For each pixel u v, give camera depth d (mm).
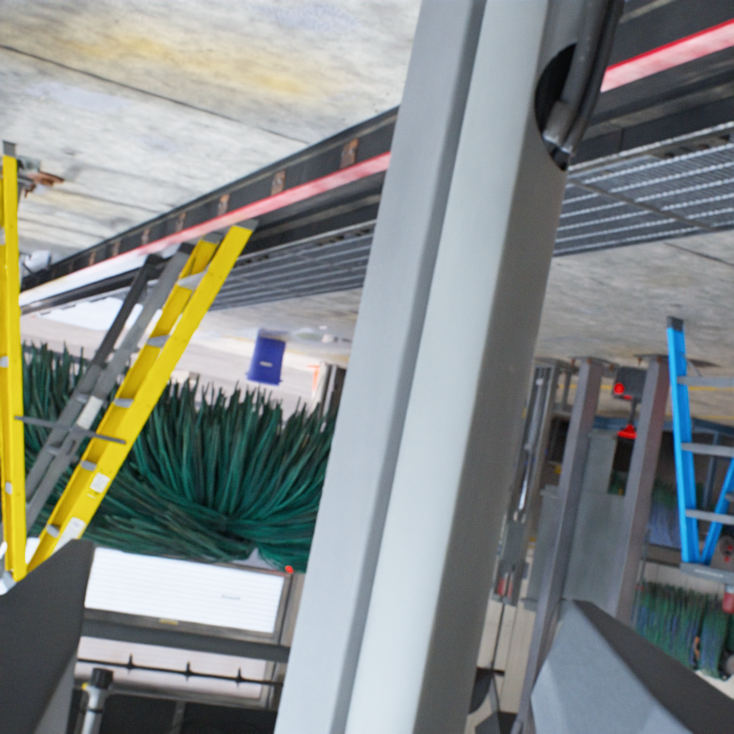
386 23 2801
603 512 7284
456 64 1355
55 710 64
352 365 1431
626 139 3076
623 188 3747
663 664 81
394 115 3390
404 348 1323
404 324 1328
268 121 3788
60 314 11820
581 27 1285
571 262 4938
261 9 2869
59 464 5954
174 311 5569
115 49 3382
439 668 1229
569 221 4289
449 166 1347
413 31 2817
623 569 6838
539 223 1283
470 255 1275
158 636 7464
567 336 6883
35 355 7666
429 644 1229
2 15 3285
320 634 1348
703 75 2655
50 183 5277
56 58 3575
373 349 1387
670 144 2934
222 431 7994
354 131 3642
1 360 5197
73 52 3485
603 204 3984
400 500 1271
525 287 1274
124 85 3712
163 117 3984
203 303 5098
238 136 4033
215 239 5650
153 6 2991
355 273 6223
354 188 4298
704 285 4872
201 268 5637
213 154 4341
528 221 1276
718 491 10561
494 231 1271
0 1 3177
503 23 1307
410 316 1326
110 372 6047
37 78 3823
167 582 10812
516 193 1274
